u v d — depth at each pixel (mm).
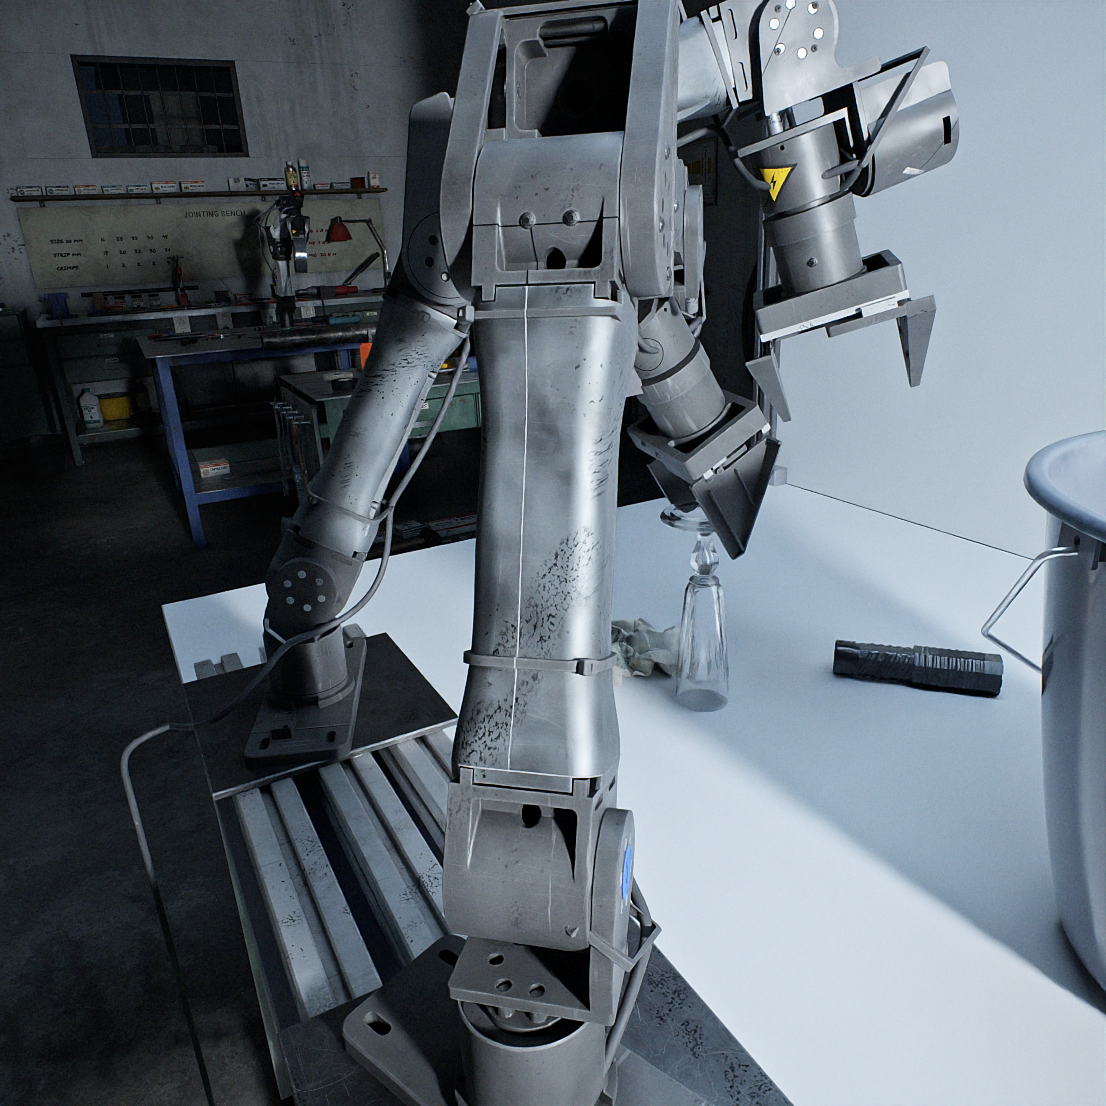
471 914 324
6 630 3041
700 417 639
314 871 522
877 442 1216
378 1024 406
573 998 328
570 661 319
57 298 4993
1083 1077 417
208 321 5513
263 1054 1388
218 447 4544
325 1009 427
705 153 4356
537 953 350
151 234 5835
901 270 568
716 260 4456
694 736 714
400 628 941
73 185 5585
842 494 1295
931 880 546
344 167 6287
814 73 527
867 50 1099
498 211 326
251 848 549
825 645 856
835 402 1270
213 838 1906
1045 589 445
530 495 326
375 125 6298
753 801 629
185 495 3694
